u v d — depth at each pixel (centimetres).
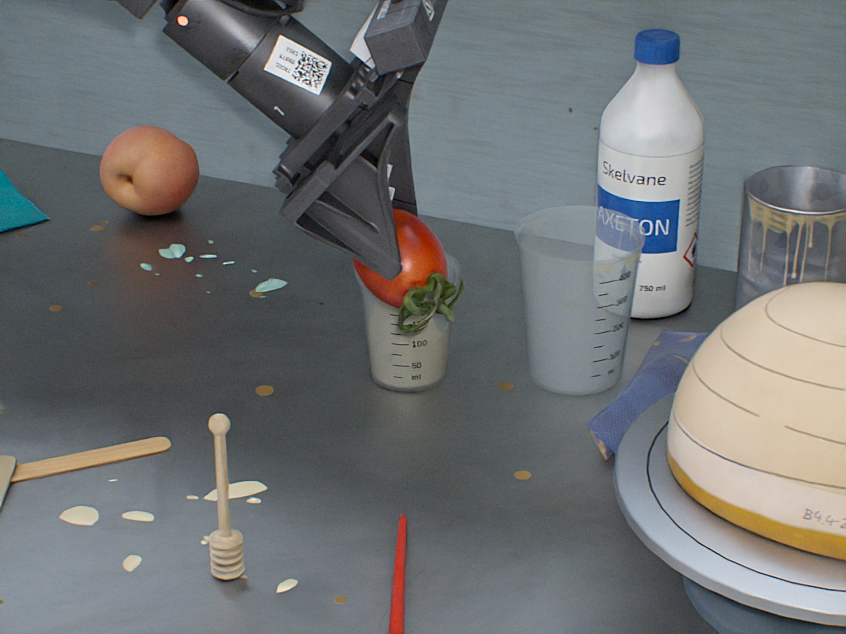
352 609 104.3
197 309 137.9
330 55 106.1
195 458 118.9
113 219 152.8
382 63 99.3
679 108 129.1
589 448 119.7
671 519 99.1
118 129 164.8
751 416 96.1
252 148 159.4
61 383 127.9
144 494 115.1
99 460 118.3
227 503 105.0
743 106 138.1
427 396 125.9
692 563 95.4
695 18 136.6
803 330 96.4
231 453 119.5
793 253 126.2
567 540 110.3
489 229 150.5
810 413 94.3
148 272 143.7
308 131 105.8
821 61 134.0
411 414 123.8
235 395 126.2
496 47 144.8
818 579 94.1
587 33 140.9
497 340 133.2
